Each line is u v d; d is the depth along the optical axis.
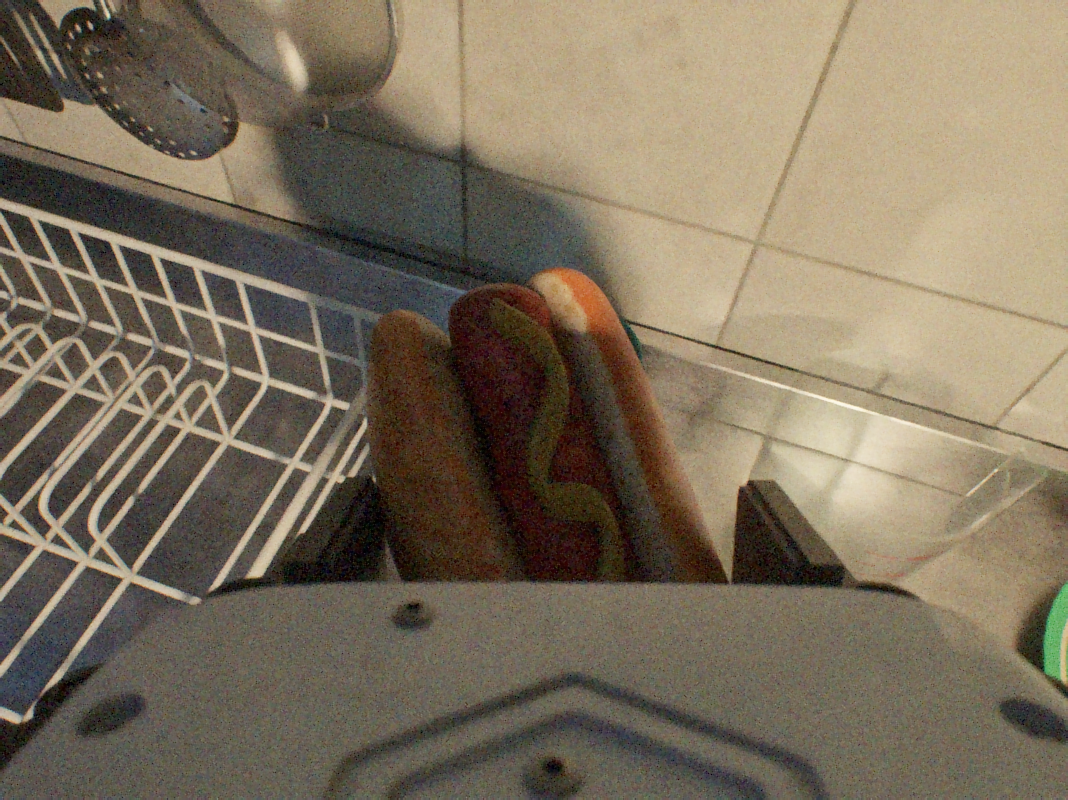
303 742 0.060
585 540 0.138
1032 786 0.058
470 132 0.470
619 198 0.472
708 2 0.366
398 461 0.141
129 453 0.509
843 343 0.505
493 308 0.140
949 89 0.362
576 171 0.467
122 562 0.420
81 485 0.492
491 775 0.058
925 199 0.408
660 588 0.085
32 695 0.413
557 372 0.140
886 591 0.114
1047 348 0.456
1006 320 0.450
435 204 0.526
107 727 0.066
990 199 0.397
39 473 0.495
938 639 0.076
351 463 0.518
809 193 0.427
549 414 0.138
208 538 0.476
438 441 0.138
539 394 0.143
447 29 0.421
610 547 0.135
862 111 0.383
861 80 0.371
